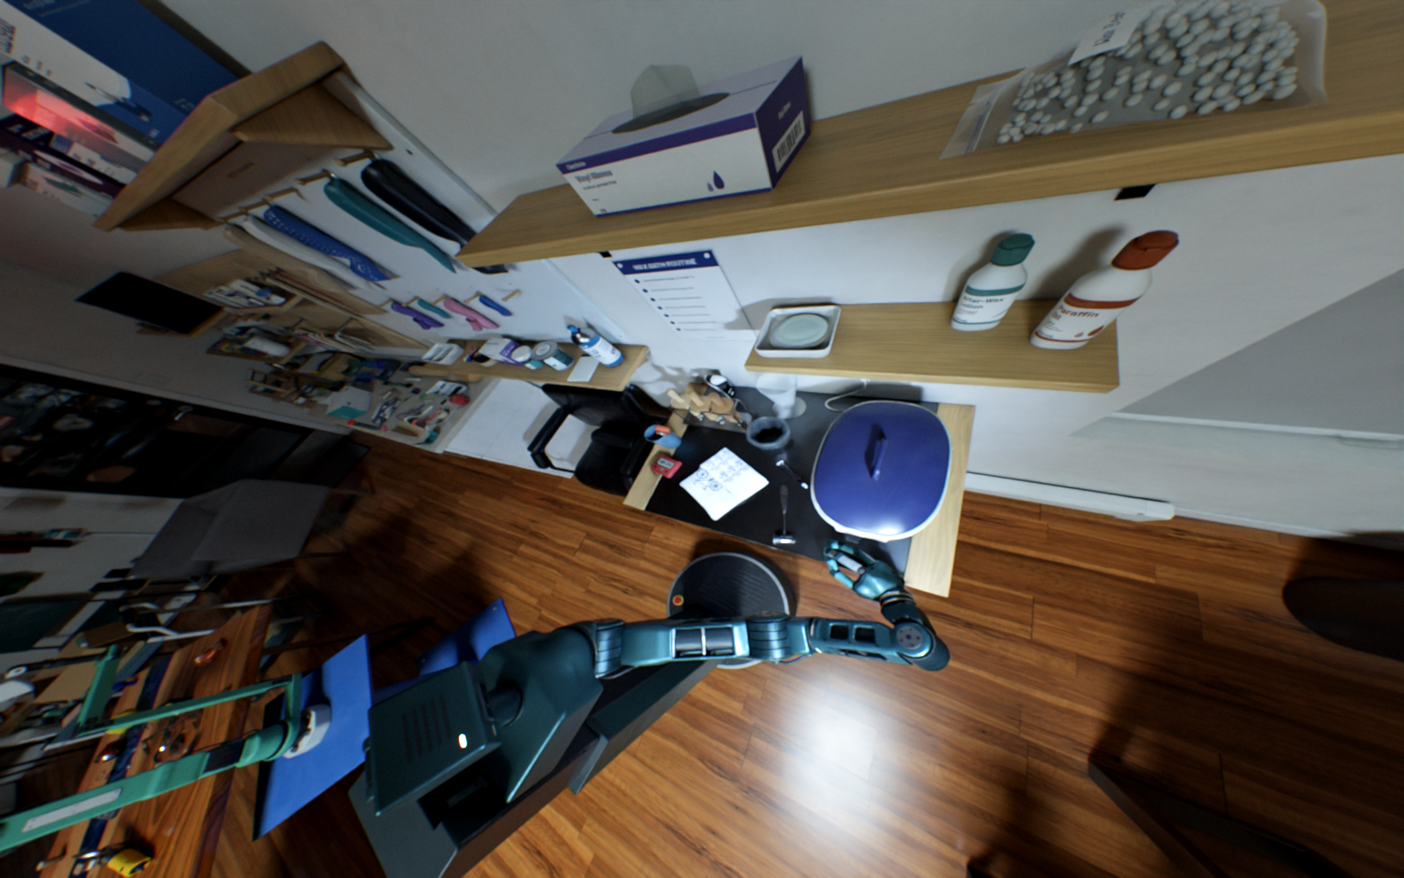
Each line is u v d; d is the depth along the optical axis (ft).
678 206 1.080
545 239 1.292
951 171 0.746
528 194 1.668
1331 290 1.218
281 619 7.020
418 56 1.205
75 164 1.810
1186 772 3.193
